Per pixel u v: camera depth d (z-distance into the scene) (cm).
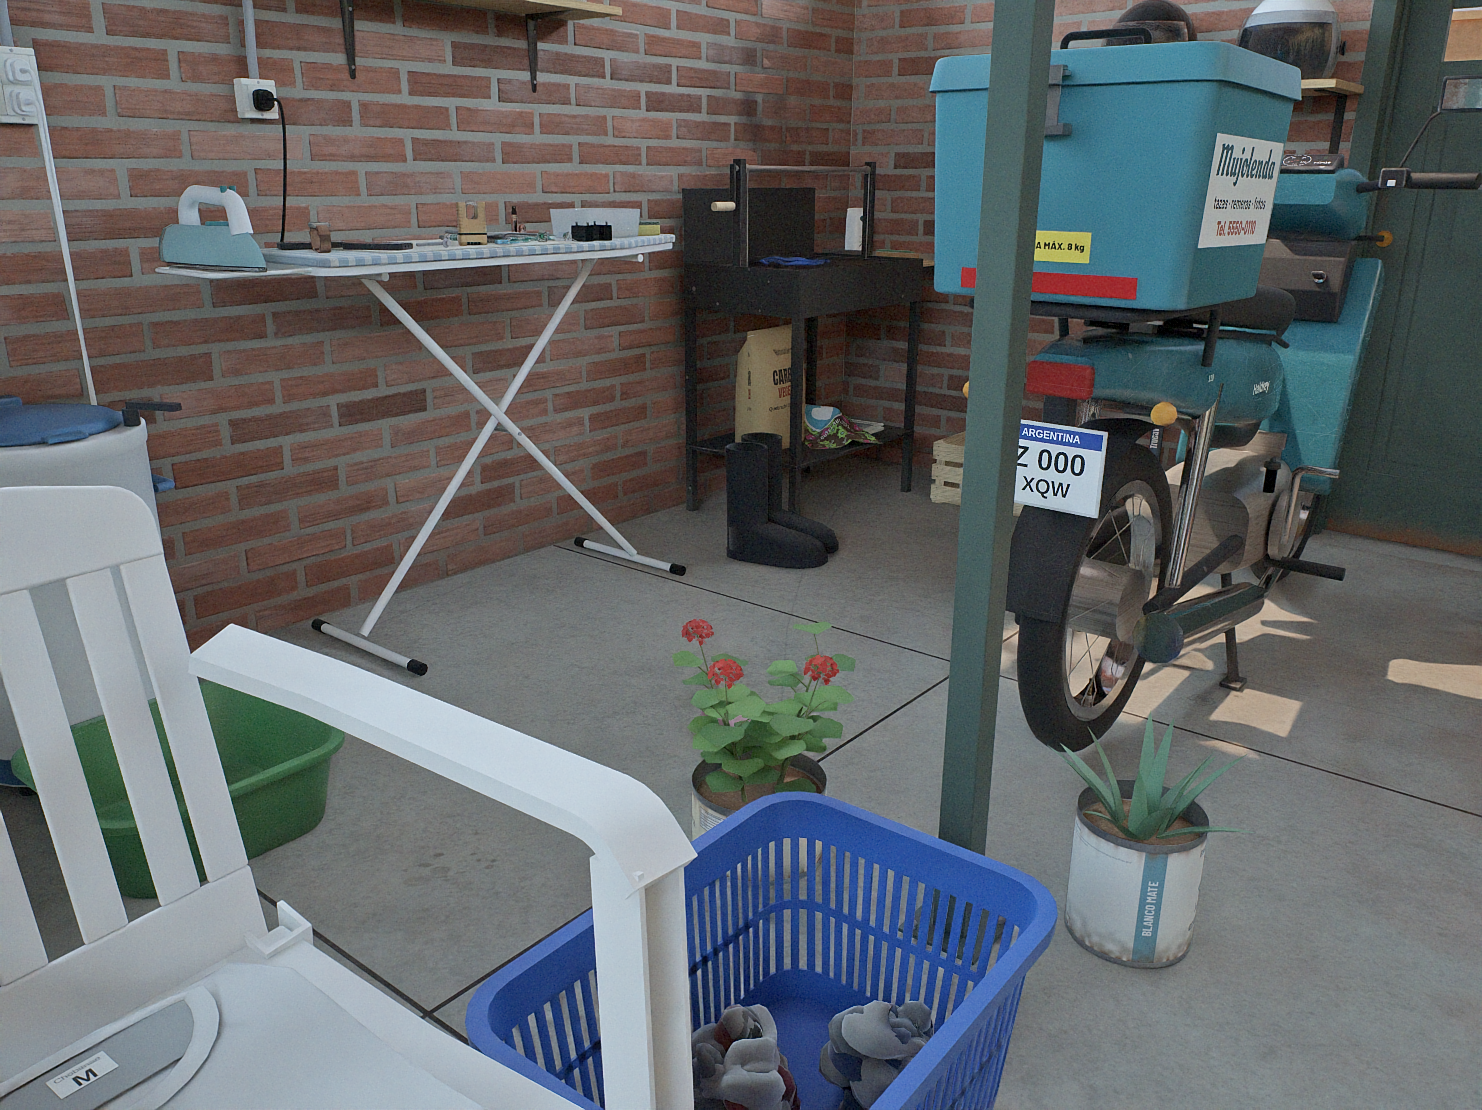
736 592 291.2
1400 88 304.7
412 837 183.2
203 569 247.5
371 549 279.7
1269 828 187.4
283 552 261.3
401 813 190.0
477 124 278.9
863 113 393.7
